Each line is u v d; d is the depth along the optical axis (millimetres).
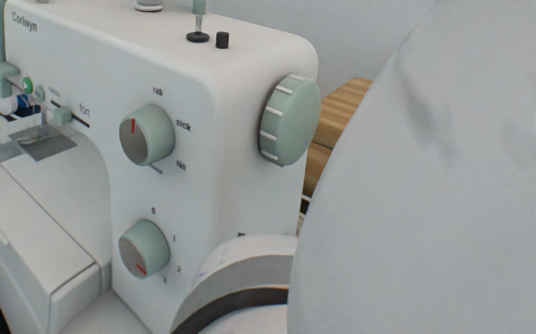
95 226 369
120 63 286
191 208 253
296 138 265
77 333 303
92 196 411
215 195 242
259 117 264
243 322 91
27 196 400
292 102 256
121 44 285
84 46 314
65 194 410
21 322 335
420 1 869
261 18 1141
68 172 447
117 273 322
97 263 330
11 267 346
